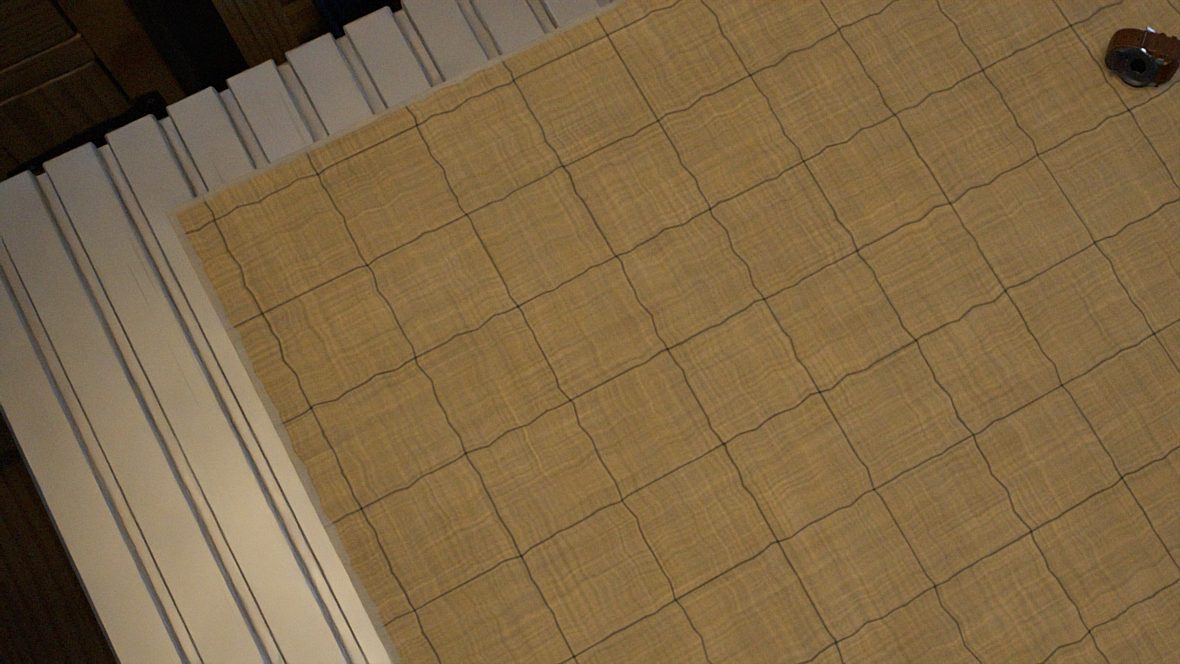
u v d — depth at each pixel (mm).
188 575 934
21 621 1736
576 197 1013
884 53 1055
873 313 1006
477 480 960
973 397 996
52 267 978
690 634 944
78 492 943
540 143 1021
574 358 984
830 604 954
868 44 1056
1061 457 988
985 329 1009
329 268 989
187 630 927
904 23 1062
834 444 982
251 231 992
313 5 1401
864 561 962
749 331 997
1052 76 1059
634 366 986
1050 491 983
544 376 980
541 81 1033
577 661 936
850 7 1063
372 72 1028
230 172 1003
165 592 943
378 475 956
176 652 922
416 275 992
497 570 947
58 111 1206
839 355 997
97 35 1148
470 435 967
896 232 1022
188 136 1007
